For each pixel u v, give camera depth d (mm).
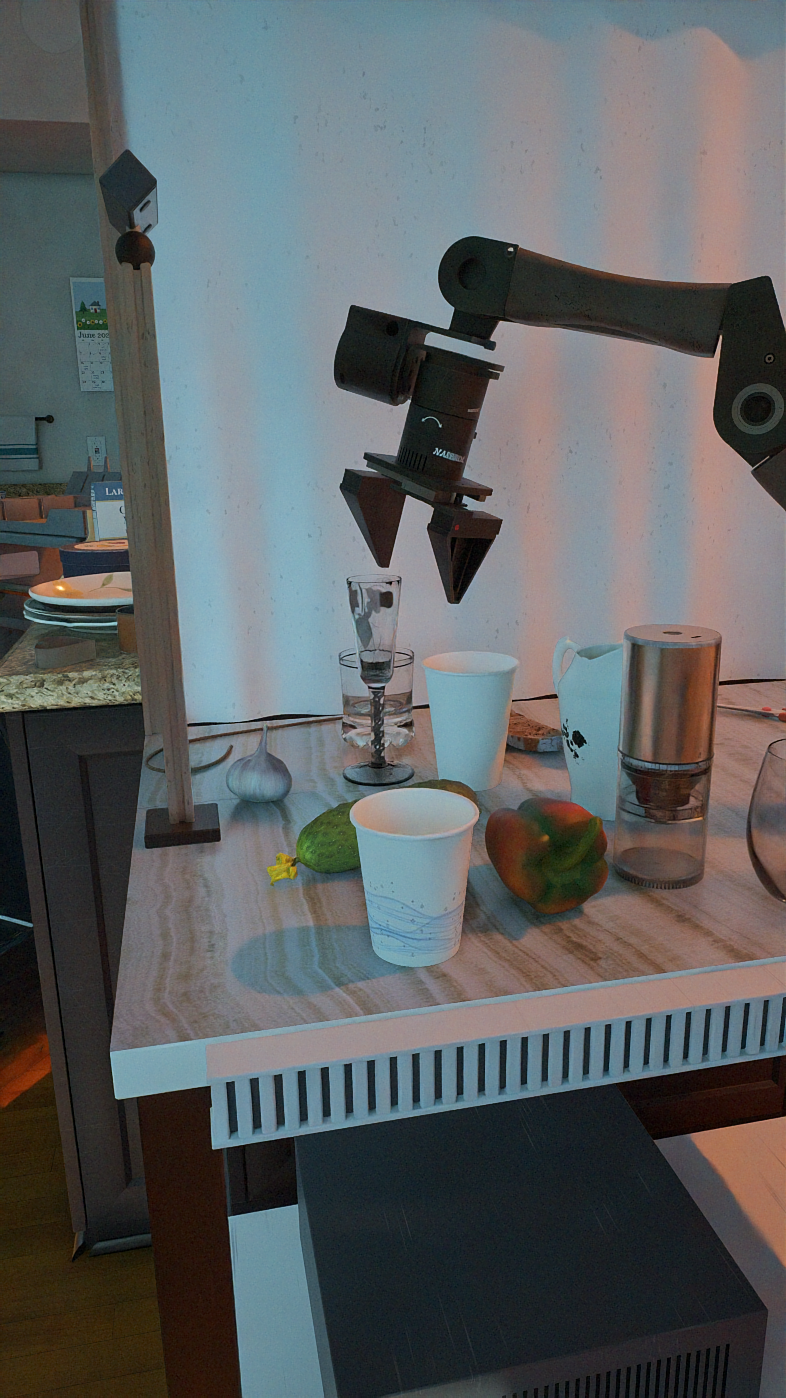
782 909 649
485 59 982
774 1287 1088
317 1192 1045
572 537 1146
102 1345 1290
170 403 1007
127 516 995
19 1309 1346
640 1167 1072
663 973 577
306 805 849
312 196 978
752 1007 560
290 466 1047
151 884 703
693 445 1132
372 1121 521
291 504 1059
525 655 1161
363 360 820
